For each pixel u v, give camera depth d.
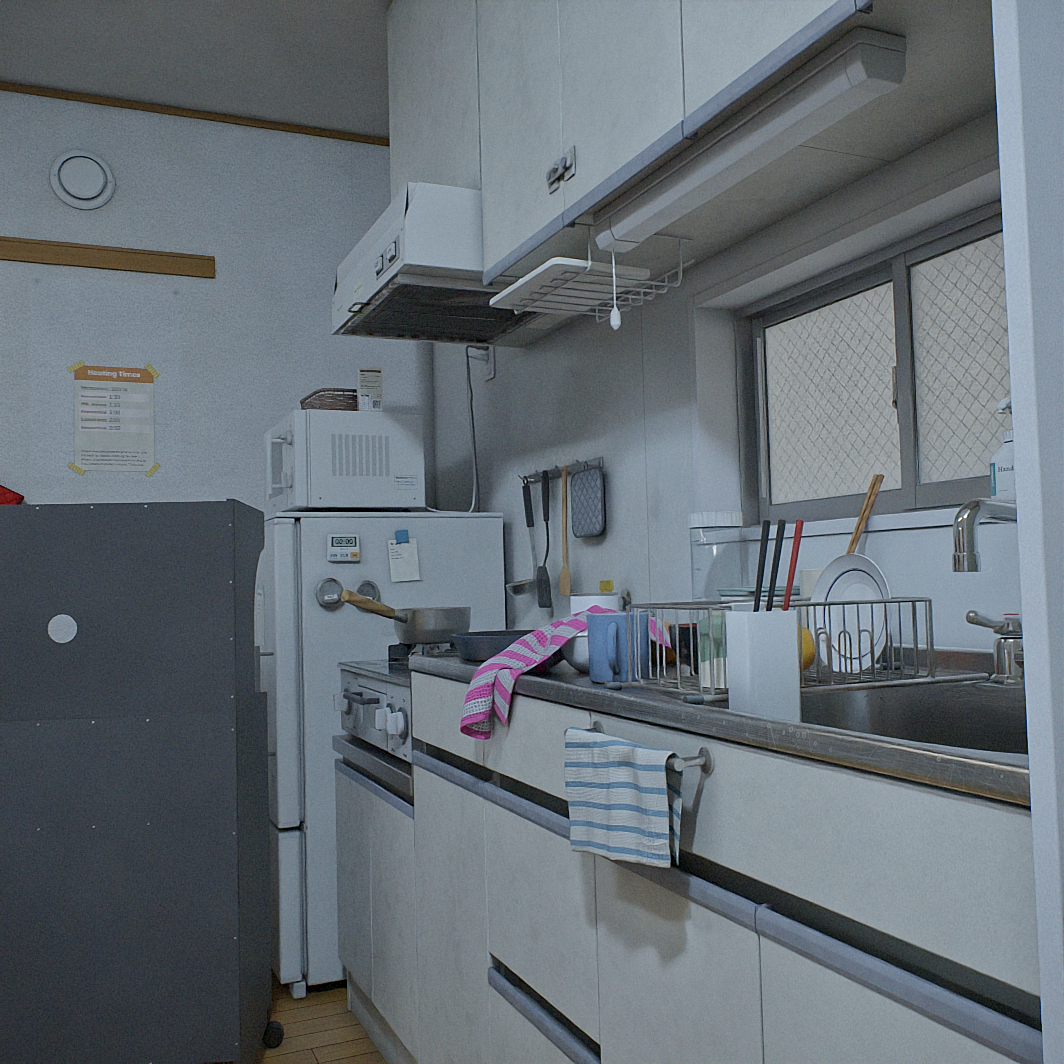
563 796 1.332
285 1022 2.384
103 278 3.020
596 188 1.586
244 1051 1.969
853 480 1.771
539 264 1.948
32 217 2.954
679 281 1.806
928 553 1.446
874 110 1.335
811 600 1.379
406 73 2.474
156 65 2.868
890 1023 0.804
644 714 1.135
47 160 2.978
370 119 3.235
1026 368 0.657
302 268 3.252
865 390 1.743
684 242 1.842
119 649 1.947
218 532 1.976
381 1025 2.206
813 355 1.864
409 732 1.965
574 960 1.306
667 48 1.401
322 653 2.570
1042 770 0.648
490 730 1.549
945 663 1.398
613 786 1.107
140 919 1.927
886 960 0.867
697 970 1.050
